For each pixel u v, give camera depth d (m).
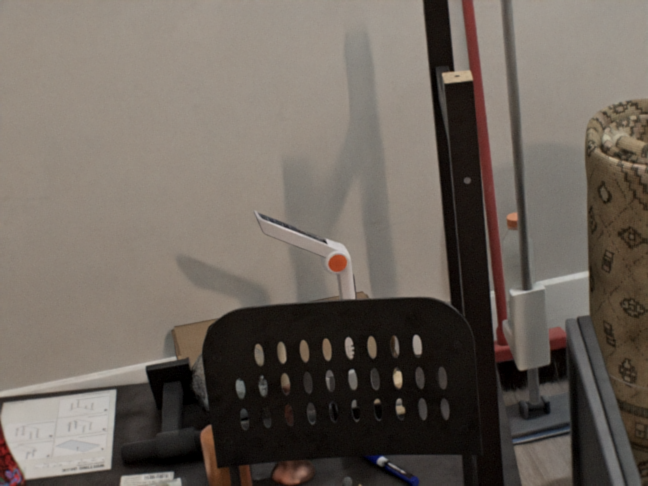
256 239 3.505
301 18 3.339
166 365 3.047
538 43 3.473
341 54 3.387
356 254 3.569
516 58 3.475
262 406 2.488
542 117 3.541
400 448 2.493
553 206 3.630
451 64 2.878
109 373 3.533
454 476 2.787
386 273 3.603
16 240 3.386
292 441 2.506
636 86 3.562
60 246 3.413
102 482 2.887
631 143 2.795
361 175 3.501
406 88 3.447
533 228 3.640
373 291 3.613
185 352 3.398
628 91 3.563
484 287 2.578
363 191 3.516
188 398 3.082
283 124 3.418
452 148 2.482
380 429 2.488
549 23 3.461
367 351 2.451
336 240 3.546
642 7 3.493
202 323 3.506
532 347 3.389
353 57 3.395
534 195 3.609
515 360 3.404
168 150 3.385
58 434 3.048
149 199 3.417
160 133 3.367
